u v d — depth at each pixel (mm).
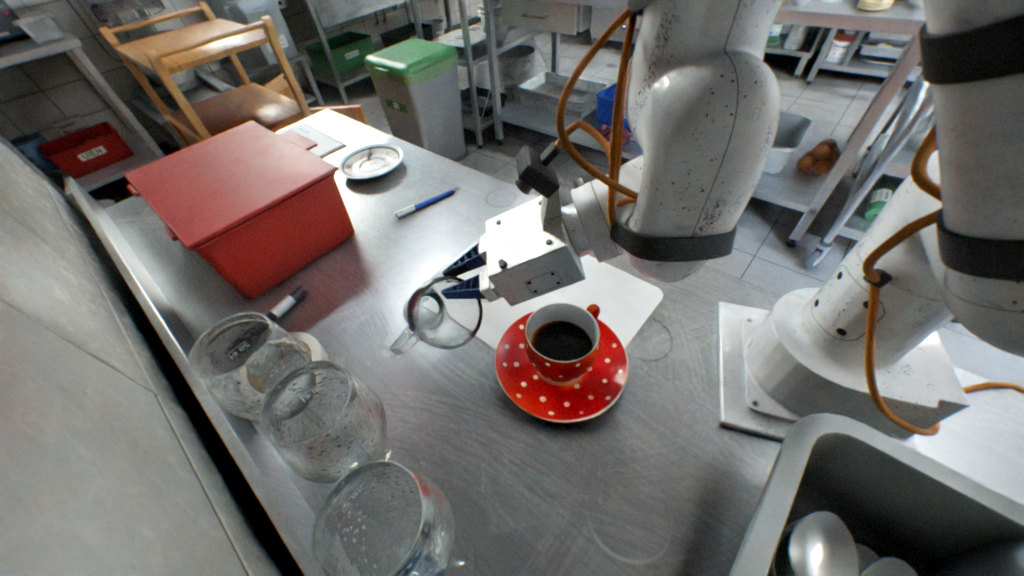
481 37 2354
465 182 769
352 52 3345
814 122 1813
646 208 275
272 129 1767
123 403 310
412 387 472
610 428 417
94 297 450
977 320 193
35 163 2477
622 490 376
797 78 2934
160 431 328
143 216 797
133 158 2581
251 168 610
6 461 174
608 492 375
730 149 228
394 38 3526
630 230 302
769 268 1708
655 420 418
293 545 300
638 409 428
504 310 535
